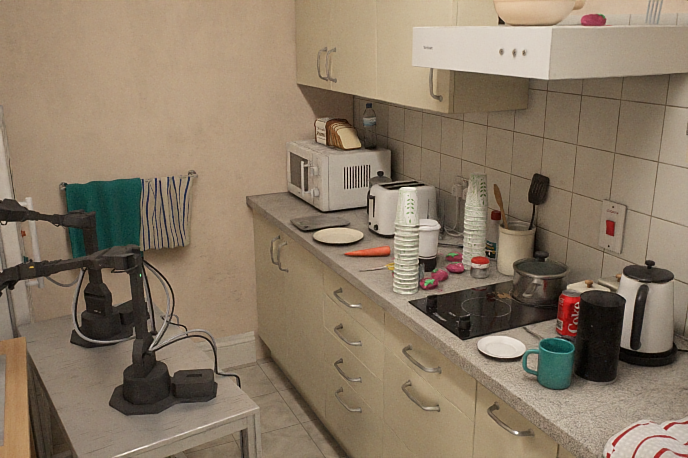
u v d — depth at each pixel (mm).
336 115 3455
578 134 2073
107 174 3051
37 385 2472
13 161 2873
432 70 2126
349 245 2601
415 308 2023
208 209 3297
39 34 2790
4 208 1907
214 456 2819
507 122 2373
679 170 1765
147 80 3018
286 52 3256
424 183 2761
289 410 3149
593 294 1628
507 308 2003
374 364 2288
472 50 1750
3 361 2057
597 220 2048
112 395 1945
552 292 1998
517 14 1765
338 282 2482
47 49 2817
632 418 1454
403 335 2068
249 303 3526
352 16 2664
